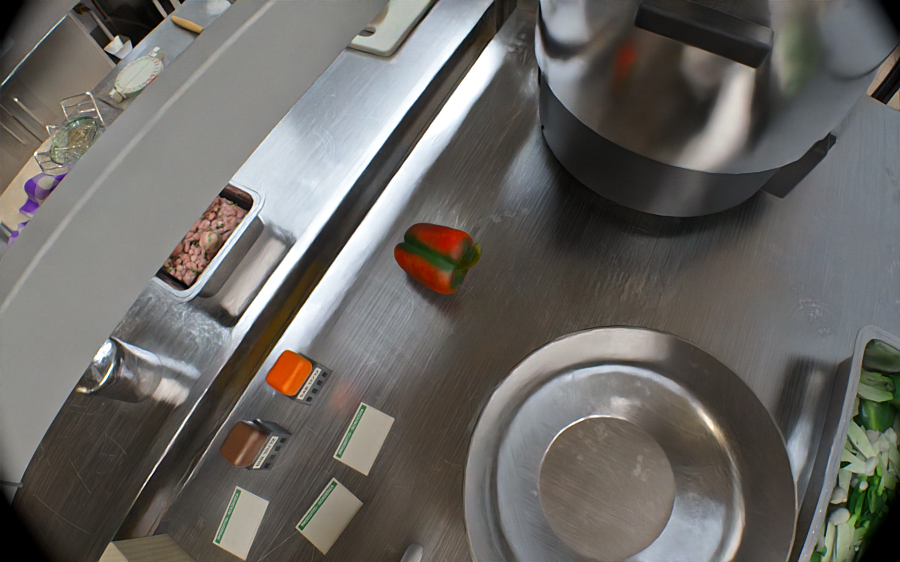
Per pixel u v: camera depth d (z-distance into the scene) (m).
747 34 0.253
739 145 0.364
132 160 0.297
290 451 0.463
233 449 0.392
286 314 0.553
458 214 0.568
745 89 0.310
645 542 0.400
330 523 0.429
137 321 0.575
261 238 0.612
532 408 0.436
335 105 0.705
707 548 0.370
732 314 0.485
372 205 0.633
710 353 0.378
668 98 0.347
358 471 0.450
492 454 0.407
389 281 0.536
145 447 0.503
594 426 0.449
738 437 0.385
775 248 0.512
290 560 0.418
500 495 0.403
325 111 0.702
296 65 0.402
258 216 0.584
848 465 0.384
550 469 0.436
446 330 0.505
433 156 0.609
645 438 0.440
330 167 0.654
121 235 0.313
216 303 0.576
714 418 0.404
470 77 0.666
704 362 0.387
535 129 0.614
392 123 0.601
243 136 0.383
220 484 0.453
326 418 0.475
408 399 0.477
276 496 0.445
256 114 0.385
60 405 0.313
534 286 0.519
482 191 0.579
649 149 0.405
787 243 0.514
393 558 0.413
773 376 0.452
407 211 0.576
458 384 0.479
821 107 0.319
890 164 0.548
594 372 0.442
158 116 0.301
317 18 0.397
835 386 0.425
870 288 0.480
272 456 0.442
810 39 0.258
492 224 0.557
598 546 0.403
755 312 0.483
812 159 0.435
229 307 0.572
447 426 0.462
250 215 0.551
